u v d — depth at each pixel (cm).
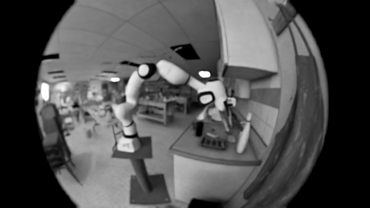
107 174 78.6
